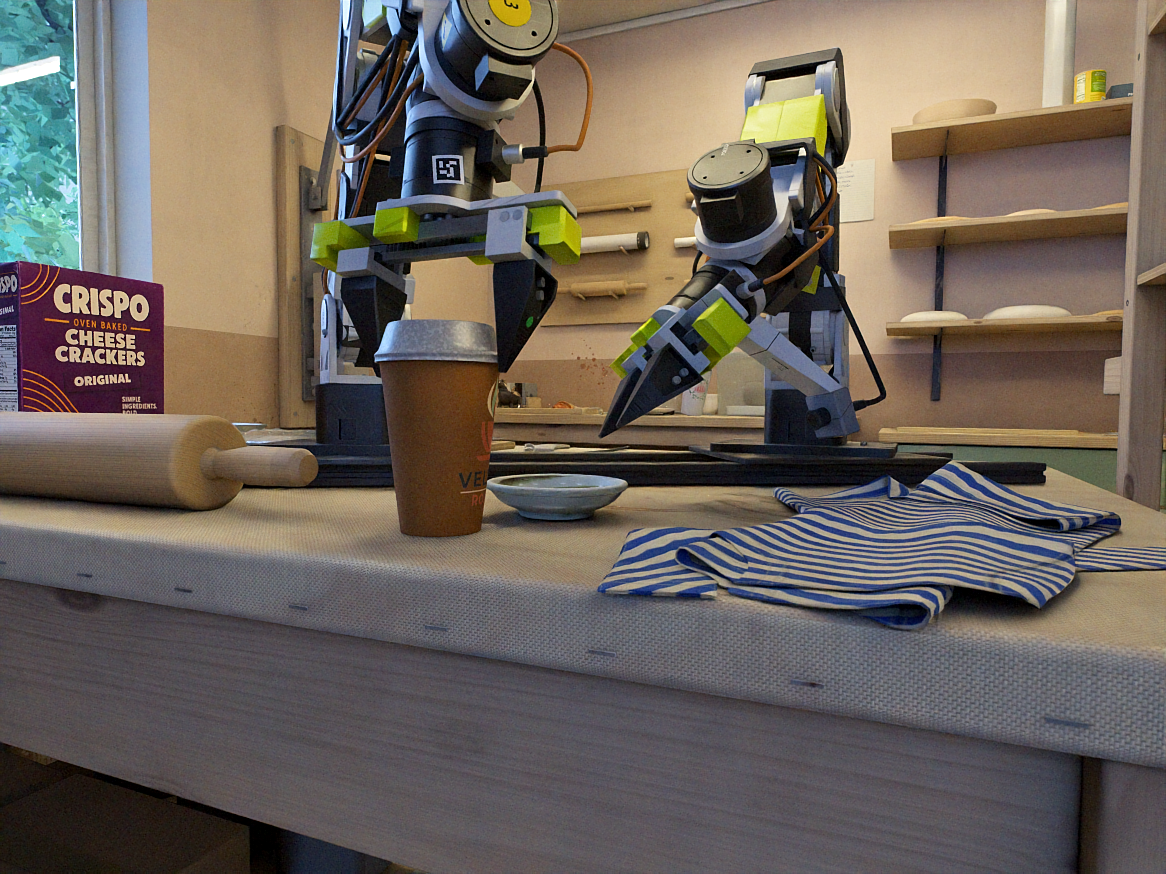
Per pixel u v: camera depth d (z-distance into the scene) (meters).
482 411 0.428
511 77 0.381
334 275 0.673
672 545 0.364
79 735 0.515
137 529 0.443
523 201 0.413
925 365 2.552
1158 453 0.910
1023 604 0.290
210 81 1.908
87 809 0.993
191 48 1.855
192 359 1.881
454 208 0.425
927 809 0.302
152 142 1.765
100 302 0.803
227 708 0.457
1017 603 0.292
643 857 0.352
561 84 3.040
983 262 2.470
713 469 0.702
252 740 0.450
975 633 0.258
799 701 0.281
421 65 0.413
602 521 0.487
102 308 0.805
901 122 2.549
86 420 0.545
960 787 0.297
